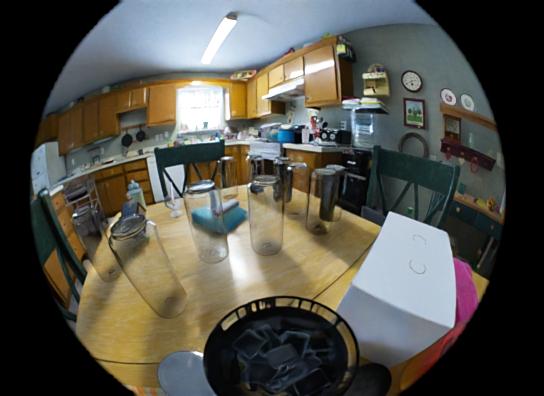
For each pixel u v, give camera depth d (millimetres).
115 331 94
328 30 1145
